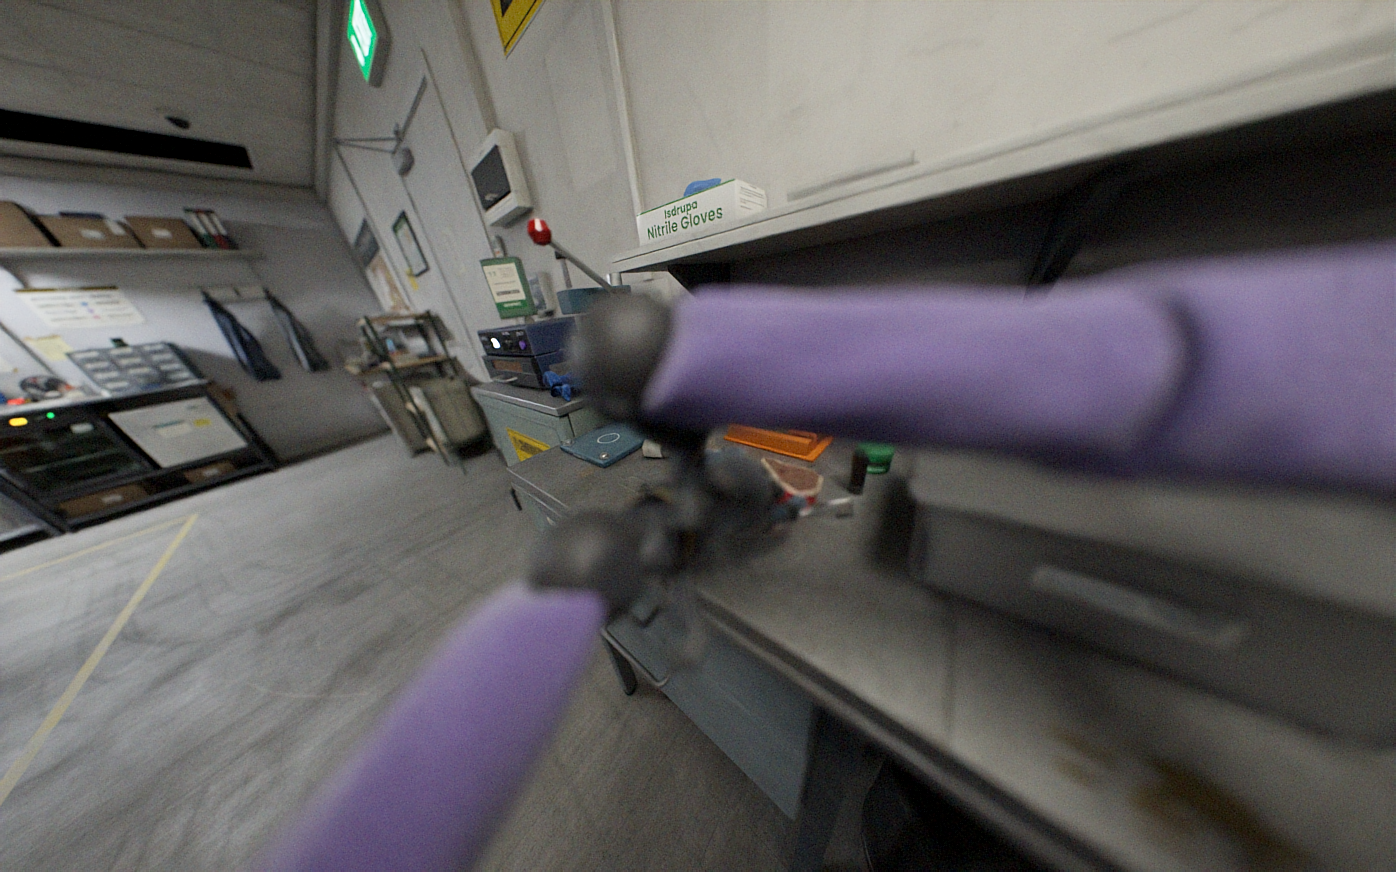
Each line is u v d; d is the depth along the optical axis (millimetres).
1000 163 277
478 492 2203
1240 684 169
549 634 134
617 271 633
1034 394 101
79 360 2351
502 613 137
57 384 2345
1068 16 362
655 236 553
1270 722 165
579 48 761
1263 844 133
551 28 786
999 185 298
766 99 572
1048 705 182
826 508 360
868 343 111
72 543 2251
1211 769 153
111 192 2442
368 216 2456
